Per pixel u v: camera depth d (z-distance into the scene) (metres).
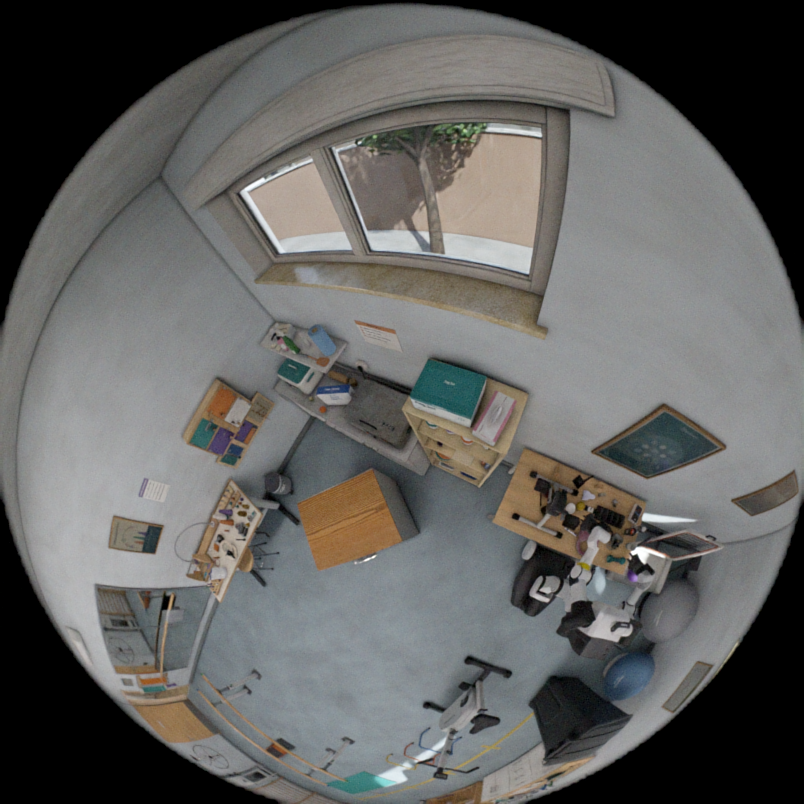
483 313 0.808
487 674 1.406
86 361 0.657
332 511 1.807
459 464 2.073
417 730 1.171
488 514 2.228
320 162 0.611
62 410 0.507
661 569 1.203
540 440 1.505
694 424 0.516
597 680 0.966
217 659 1.820
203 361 1.583
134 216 0.551
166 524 1.533
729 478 0.452
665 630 0.667
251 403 2.042
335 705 1.468
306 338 1.723
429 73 0.148
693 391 0.452
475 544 2.135
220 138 0.364
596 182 0.253
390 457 2.331
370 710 1.407
